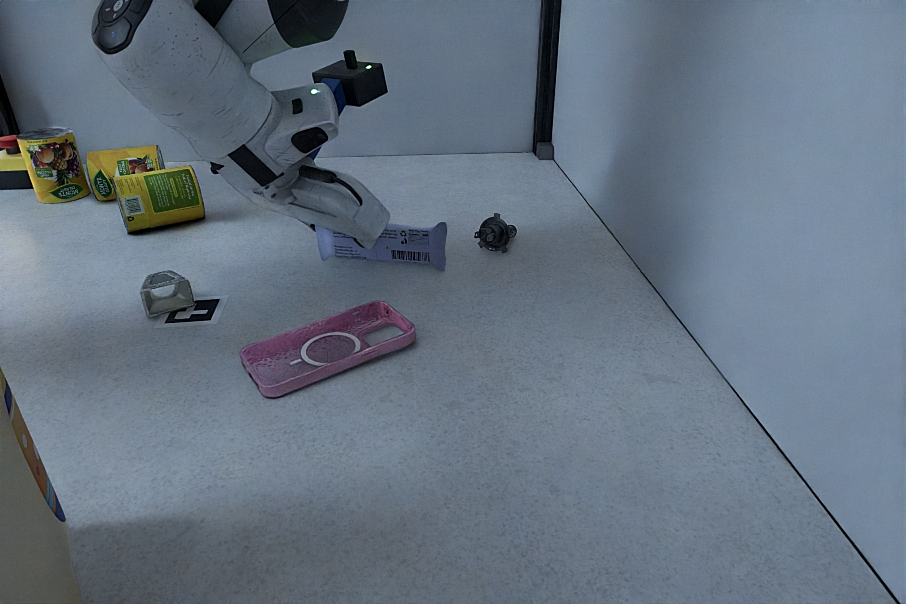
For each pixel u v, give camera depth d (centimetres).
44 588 29.4
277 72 105.3
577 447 43.5
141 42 43.4
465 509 38.5
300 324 59.1
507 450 43.3
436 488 40.1
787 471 41.1
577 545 36.0
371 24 102.6
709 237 52.6
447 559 35.2
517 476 41.0
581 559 35.1
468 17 103.0
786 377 42.1
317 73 63.0
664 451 43.0
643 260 68.3
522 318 59.8
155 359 53.8
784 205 41.5
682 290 58.4
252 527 37.3
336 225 61.0
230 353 54.6
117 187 76.2
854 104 34.4
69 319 60.2
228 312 61.3
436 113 110.6
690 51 54.6
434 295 64.2
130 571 34.5
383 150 113.3
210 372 52.0
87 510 38.5
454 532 36.9
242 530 37.1
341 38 103.3
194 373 51.9
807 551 35.4
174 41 44.5
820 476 38.7
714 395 48.7
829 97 36.5
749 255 46.3
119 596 33.1
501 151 114.9
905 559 31.8
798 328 40.5
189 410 47.5
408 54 105.3
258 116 51.7
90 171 87.4
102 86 104.4
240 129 51.1
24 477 27.6
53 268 70.9
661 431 44.9
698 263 54.9
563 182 98.6
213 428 45.6
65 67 102.5
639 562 34.9
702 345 54.7
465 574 34.3
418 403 48.1
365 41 103.8
